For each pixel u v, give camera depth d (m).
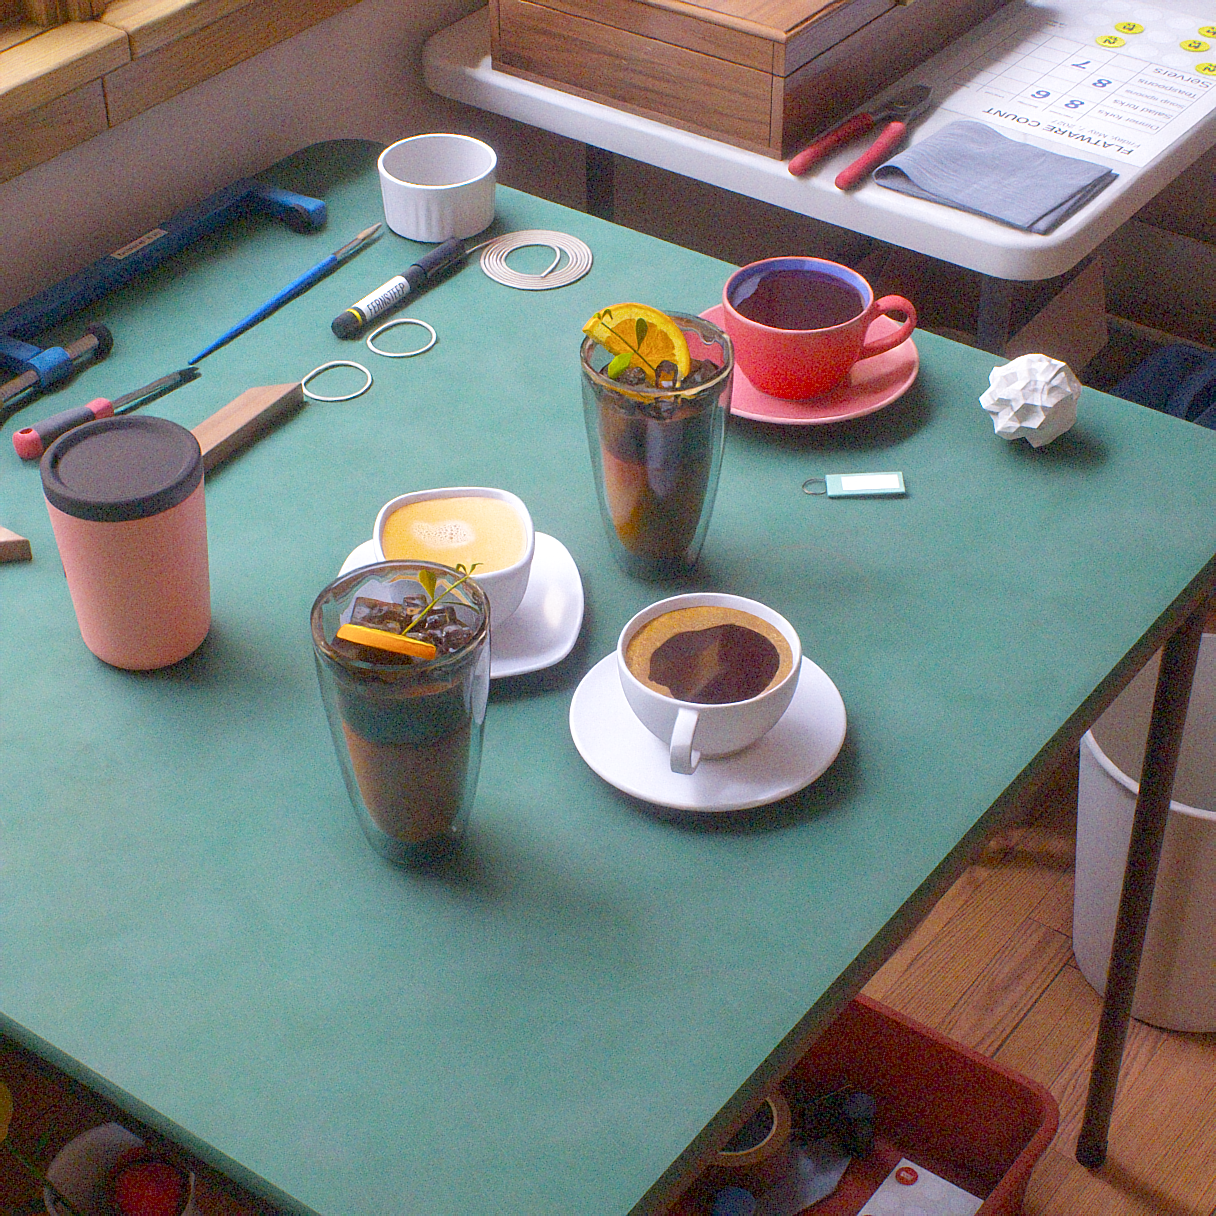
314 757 1.333
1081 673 1.387
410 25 2.033
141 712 1.366
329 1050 1.161
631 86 1.888
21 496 1.539
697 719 1.265
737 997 1.187
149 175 1.839
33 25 1.705
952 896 2.247
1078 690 1.375
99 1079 1.152
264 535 1.502
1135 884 1.794
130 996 1.191
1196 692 2.138
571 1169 1.103
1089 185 1.789
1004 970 2.171
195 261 1.781
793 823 1.287
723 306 1.591
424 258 1.748
